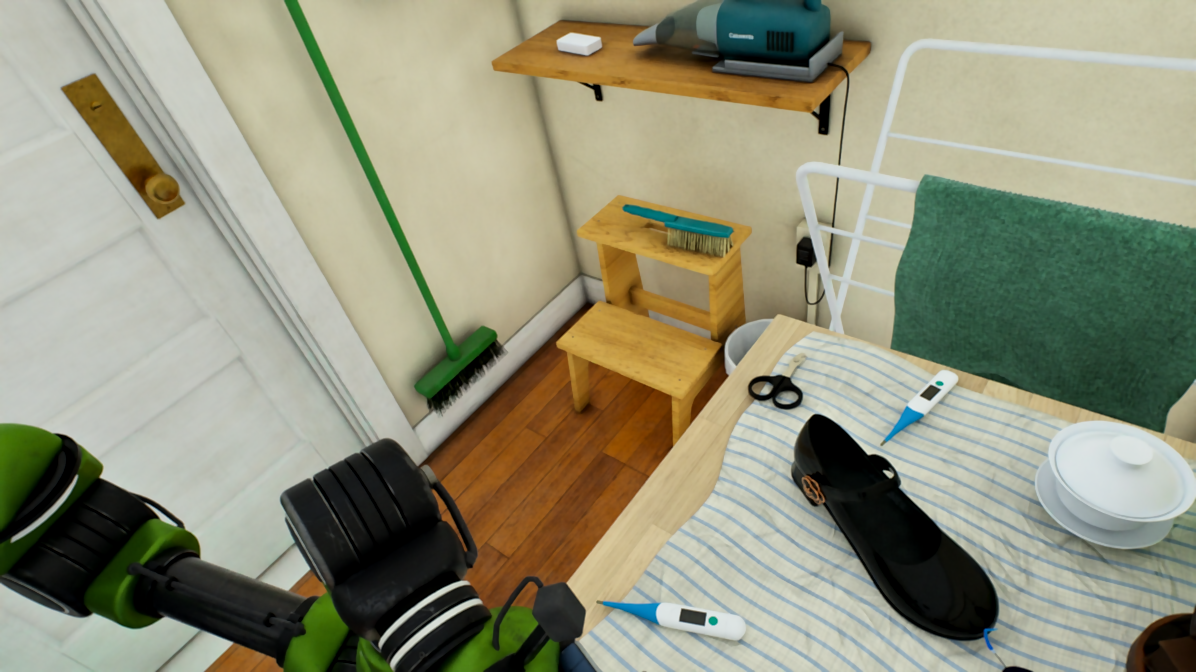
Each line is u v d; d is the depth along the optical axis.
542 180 1.938
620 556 0.637
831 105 1.324
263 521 1.668
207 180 1.233
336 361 1.561
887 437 0.664
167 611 0.685
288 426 1.648
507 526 1.698
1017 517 0.595
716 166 1.596
